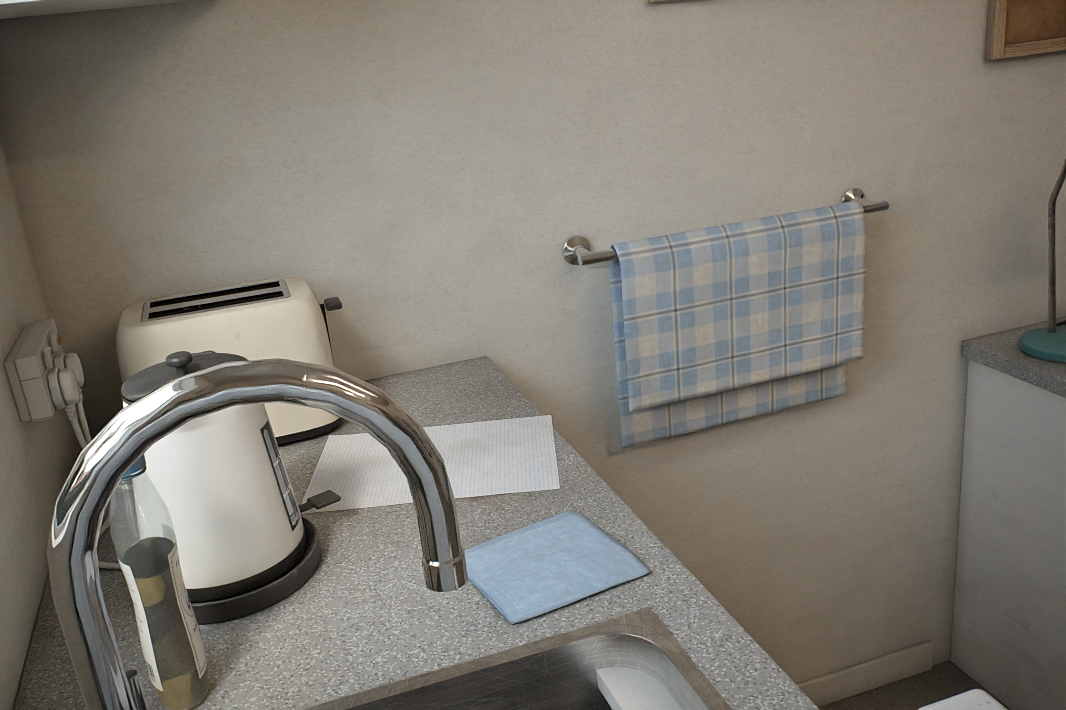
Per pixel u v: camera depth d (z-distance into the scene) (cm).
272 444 93.8
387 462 119.7
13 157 124.3
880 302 175.3
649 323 150.9
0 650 81.9
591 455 165.2
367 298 144.7
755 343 158.3
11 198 122.4
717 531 178.8
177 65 127.3
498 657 81.6
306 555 96.8
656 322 151.2
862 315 163.6
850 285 161.1
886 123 164.6
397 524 104.9
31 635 91.9
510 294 151.8
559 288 154.2
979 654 199.6
